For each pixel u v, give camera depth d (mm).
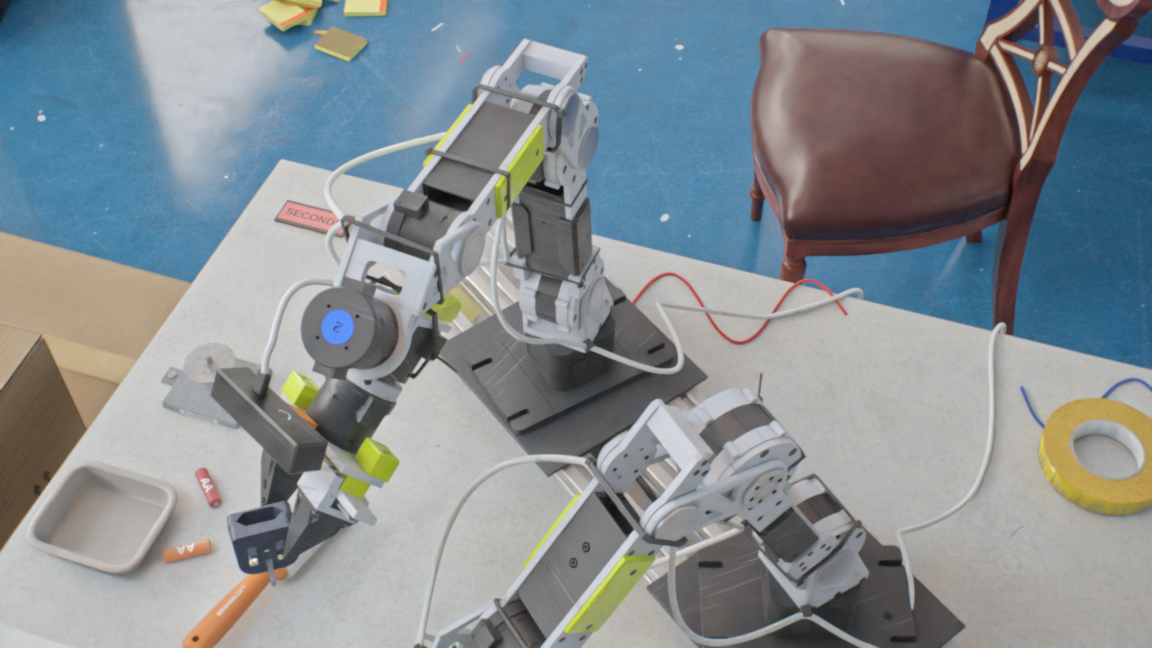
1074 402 1606
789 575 1277
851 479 1574
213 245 2968
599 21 3458
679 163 3116
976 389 1656
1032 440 1607
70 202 3060
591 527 1089
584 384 1597
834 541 1245
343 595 1486
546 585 1113
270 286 1780
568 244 1400
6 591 1494
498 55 3376
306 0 3455
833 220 2321
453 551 1520
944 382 1664
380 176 3102
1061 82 2293
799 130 2407
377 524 1544
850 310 1740
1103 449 1597
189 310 1755
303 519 1104
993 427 1612
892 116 2405
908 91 2447
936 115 2408
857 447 1603
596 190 3063
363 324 1036
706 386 1665
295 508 1119
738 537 1472
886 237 2363
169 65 3367
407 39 3421
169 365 1697
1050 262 2904
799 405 1644
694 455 1029
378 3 3497
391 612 1472
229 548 1526
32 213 3039
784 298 1752
